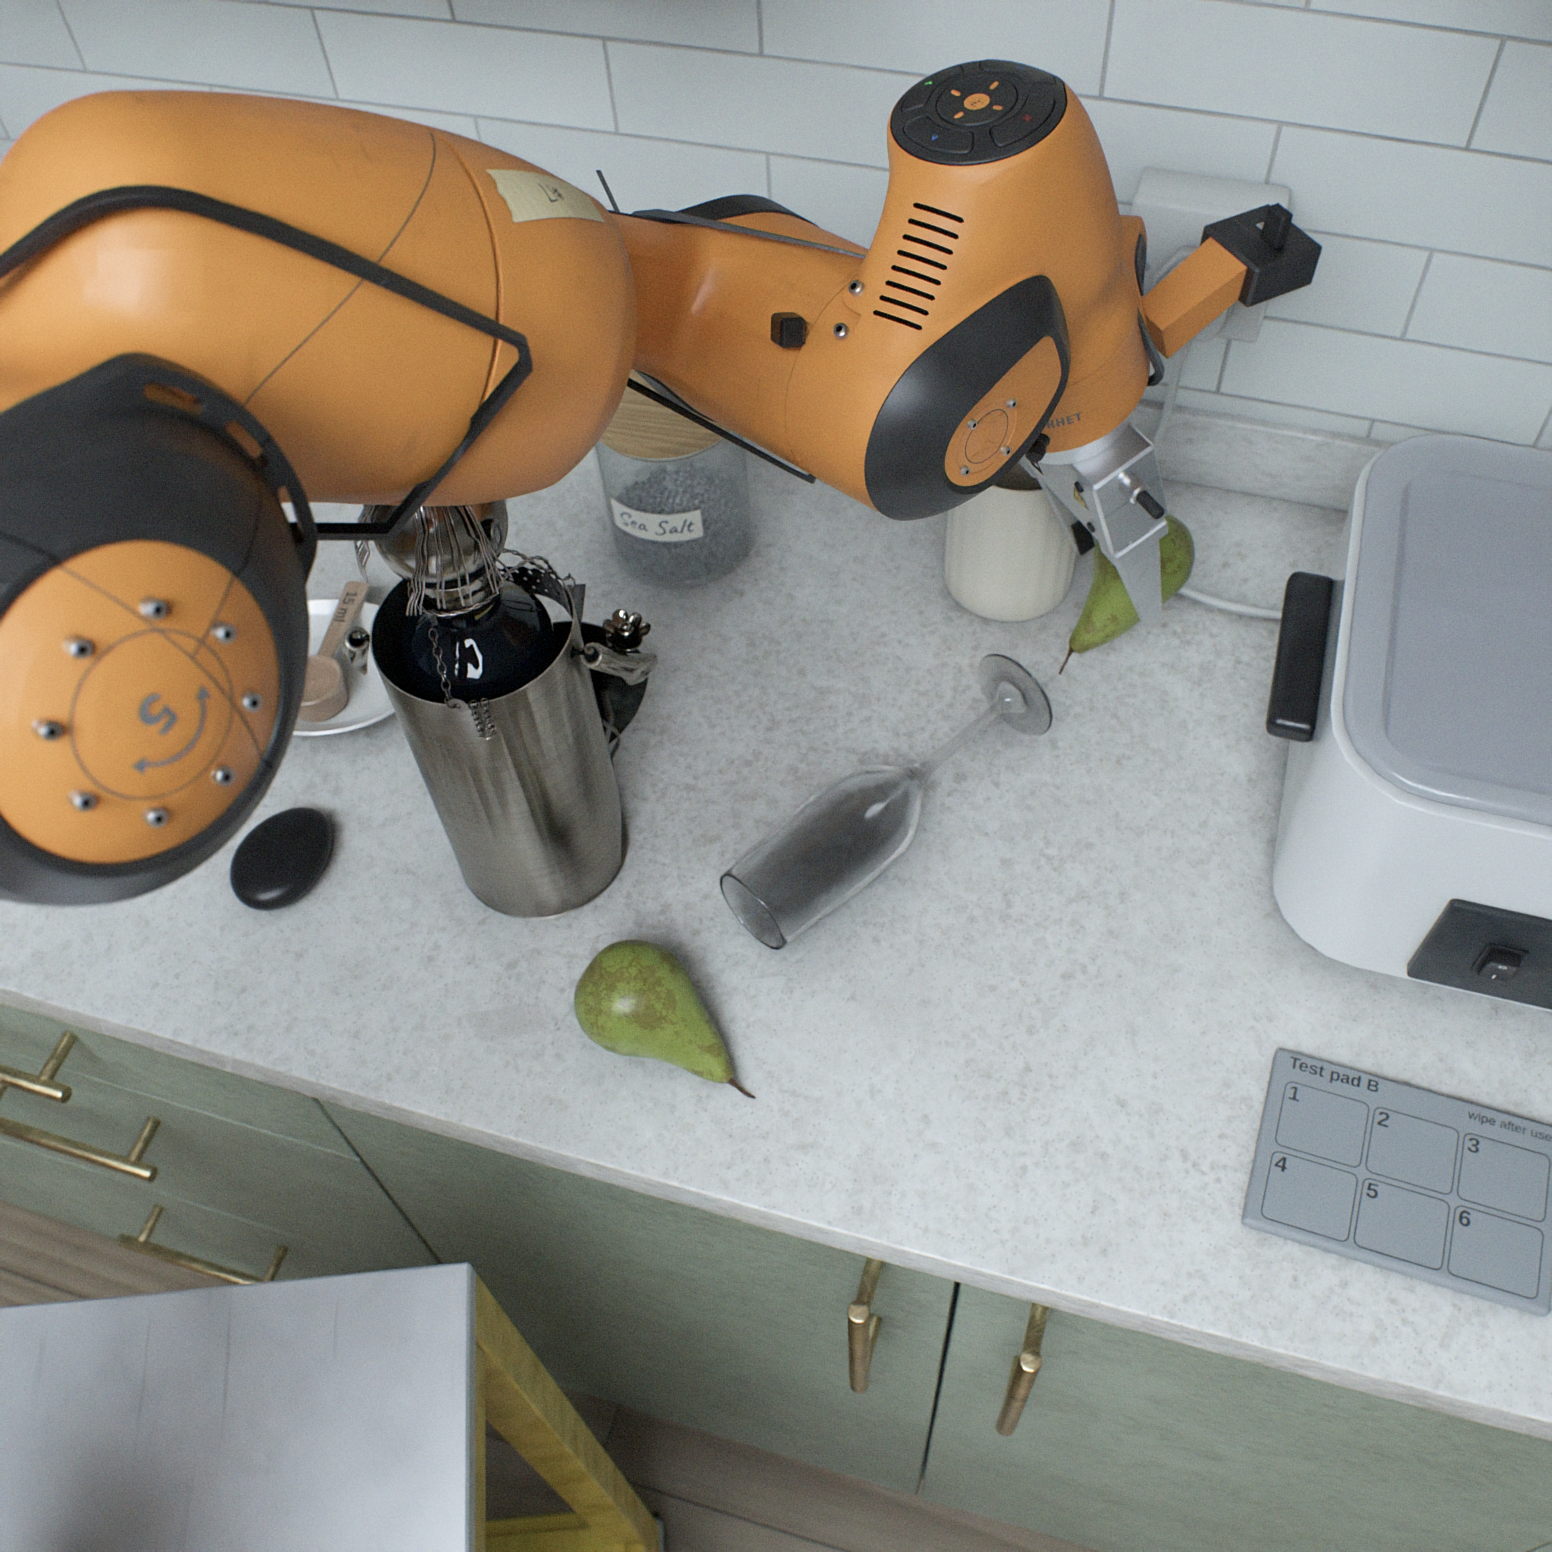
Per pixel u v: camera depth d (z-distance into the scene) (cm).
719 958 85.6
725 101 92.0
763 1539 149.7
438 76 96.5
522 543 104.4
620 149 97.1
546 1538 130.7
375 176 38.4
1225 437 100.4
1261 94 81.8
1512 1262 73.0
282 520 34.4
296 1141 102.4
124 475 30.3
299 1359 72.2
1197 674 95.3
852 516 104.3
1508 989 77.5
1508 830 67.7
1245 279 72.4
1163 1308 73.5
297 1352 72.4
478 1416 73.2
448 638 71.9
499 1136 80.4
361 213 37.8
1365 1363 71.5
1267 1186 75.8
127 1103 108.3
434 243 39.2
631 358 46.7
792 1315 100.7
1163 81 82.9
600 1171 80.2
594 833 83.9
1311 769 75.7
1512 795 68.6
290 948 87.2
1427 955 77.1
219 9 96.9
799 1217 77.0
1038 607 97.5
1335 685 72.6
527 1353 86.9
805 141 92.7
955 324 59.1
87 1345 73.0
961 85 59.2
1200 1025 81.8
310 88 100.1
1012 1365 92.7
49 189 34.8
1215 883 86.7
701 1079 81.5
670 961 80.2
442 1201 103.6
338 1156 102.2
